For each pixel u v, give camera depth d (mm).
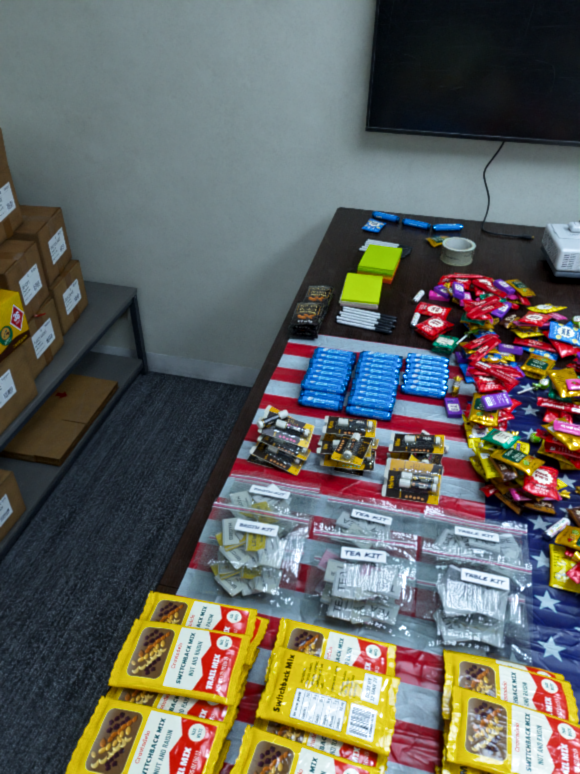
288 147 2267
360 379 1428
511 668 896
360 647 900
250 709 891
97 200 2579
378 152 2204
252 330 2779
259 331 2773
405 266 1948
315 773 759
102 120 2374
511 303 1739
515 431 1354
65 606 2051
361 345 1605
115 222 2619
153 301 2813
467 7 1837
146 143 2385
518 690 867
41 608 2045
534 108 1946
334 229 2155
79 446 2519
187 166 2400
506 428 1361
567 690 880
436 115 2020
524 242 2086
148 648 879
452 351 1571
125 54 2214
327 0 1975
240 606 1016
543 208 2187
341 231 2143
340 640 908
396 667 941
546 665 948
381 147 2192
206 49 2141
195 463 2562
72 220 2663
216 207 2471
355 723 804
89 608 2046
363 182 2278
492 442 1205
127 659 867
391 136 2163
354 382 1427
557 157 2083
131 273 2752
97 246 2711
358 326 1666
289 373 1508
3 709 1800
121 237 2655
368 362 1489
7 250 2116
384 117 2059
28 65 2320
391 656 901
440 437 1265
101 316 2581
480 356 1470
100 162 2476
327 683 842
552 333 1564
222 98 2222
